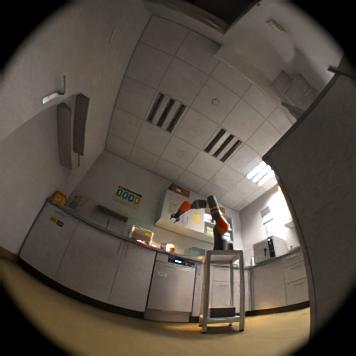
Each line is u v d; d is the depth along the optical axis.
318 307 0.145
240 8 0.960
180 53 1.612
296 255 1.450
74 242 1.223
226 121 2.279
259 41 0.633
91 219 1.992
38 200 1.094
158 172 3.268
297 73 0.644
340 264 0.159
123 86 2.015
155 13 1.102
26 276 0.591
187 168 3.093
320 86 0.502
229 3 0.935
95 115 1.768
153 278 1.417
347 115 0.232
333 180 0.268
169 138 2.647
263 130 2.262
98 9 0.403
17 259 0.709
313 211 0.307
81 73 0.723
